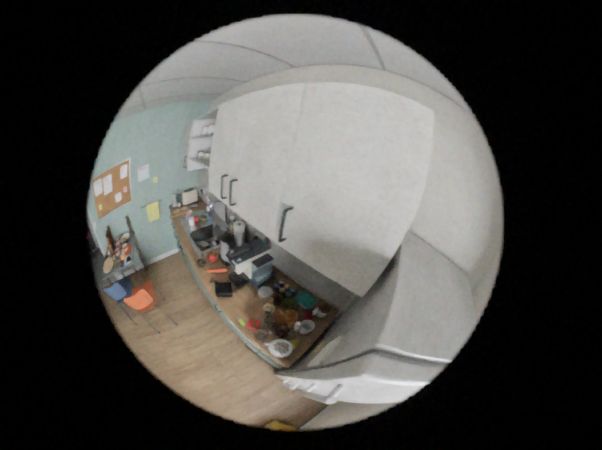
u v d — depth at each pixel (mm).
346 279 469
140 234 1268
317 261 525
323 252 498
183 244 1162
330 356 275
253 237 1222
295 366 524
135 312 627
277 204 565
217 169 803
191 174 1790
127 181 797
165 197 1547
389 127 257
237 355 1020
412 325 152
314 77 556
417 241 462
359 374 95
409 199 287
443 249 432
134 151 718
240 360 970
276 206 571
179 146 1383
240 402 362
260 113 485
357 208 387
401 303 205
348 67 404
